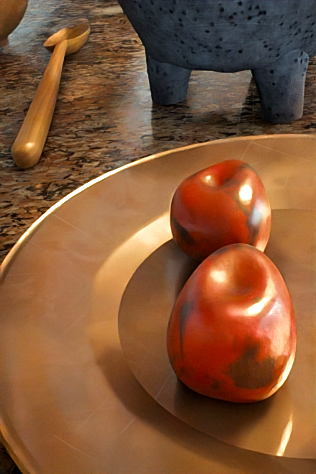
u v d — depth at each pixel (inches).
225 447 8.20
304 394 8.90
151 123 18.42
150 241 12.44
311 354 9.55
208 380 8.32
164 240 12.55
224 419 8.66
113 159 16.59
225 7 14.87
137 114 19.10
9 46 26.94
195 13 15.11
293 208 13.15
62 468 7.52
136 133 17.90
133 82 21.60
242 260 8.92
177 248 12.29
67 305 10.57
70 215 12.63
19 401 8.51
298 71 16.79
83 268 11.46
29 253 11.54
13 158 16.43
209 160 14.26
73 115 19.51
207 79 21.19
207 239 10.68
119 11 30.52
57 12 31.52
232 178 11.08
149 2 15.75
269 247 12.04
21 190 15.57
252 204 10.62
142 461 7.75
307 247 11.93
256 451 8.17
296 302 10.61
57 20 30.10
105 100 20.37
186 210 10.88
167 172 13.96
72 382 9.01
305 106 18.45
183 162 14.22
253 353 8.00
